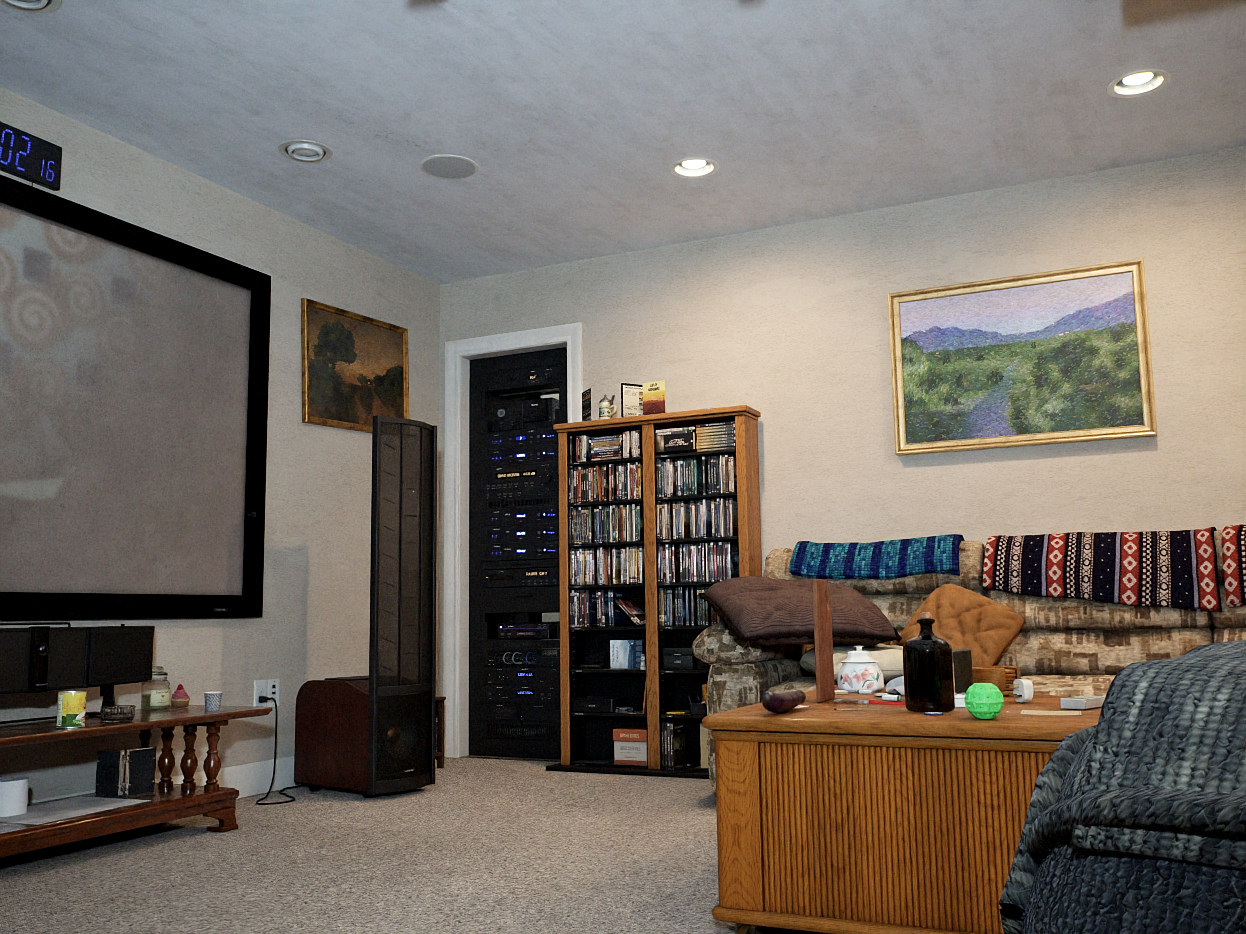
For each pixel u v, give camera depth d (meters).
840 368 4.868
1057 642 3.998
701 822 3.673
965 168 4.446
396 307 5.511
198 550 4.244
